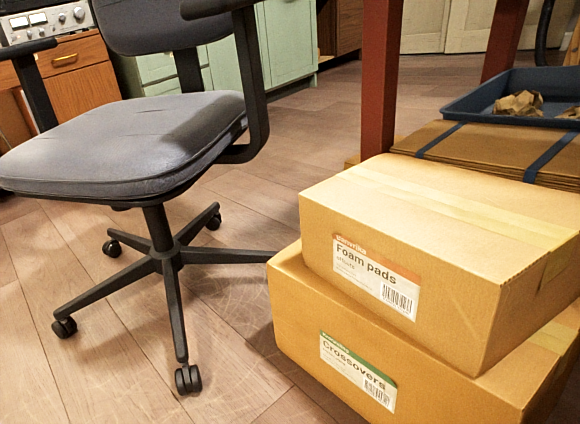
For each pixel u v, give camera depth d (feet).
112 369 2.600
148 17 2.808
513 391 1.254
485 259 1.187
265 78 7.223
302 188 4.298
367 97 2.201
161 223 2.853
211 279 3.230
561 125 2.032
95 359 2.712
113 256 3.805
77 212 5.033
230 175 5.035
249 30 1.866
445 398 1.438
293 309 2.086
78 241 4.322
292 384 2.216
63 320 2.863
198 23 2.636
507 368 1.322
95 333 2.947
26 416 2.413
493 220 1.340
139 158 1.776
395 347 1.541
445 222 1.387
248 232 3.746
